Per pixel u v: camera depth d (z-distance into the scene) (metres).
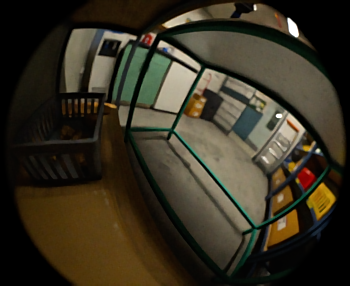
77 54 0.395
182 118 1.817
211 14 0.690
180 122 1.602
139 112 1.278
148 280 0.085
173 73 1.212
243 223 0.556
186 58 1.505
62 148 0.127
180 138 0.890
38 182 0.098
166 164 0.764
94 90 0.929
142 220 0.234
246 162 1.609
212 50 0.326
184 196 0.604
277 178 1.126
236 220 0.567
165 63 1.049
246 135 3.157
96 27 0.173
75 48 0.292
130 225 0.208
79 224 0.122
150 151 0.799
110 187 0.265
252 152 2.570
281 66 0.119
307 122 0.185
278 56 0.095
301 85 0.096
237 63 0.319
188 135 1.339
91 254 0.082
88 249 0.088
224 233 0.459
